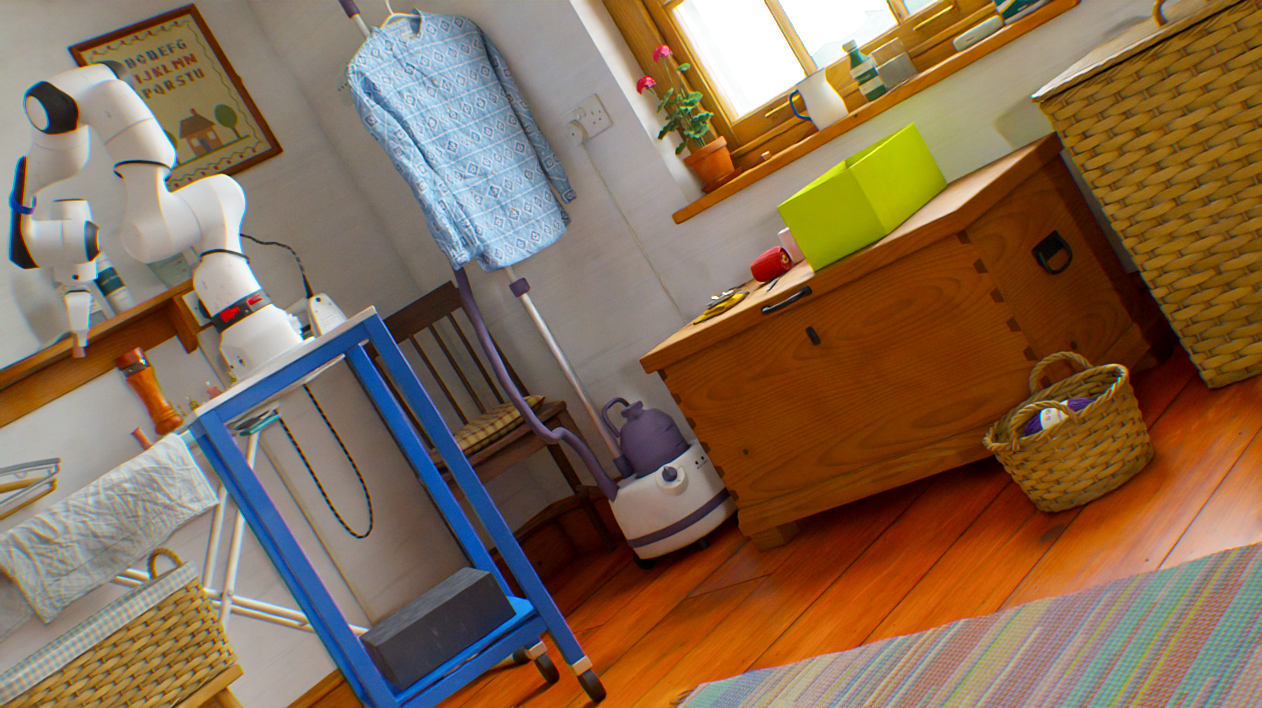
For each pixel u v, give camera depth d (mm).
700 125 3897
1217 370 2914
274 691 4070
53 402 3932
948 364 3135
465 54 4048
